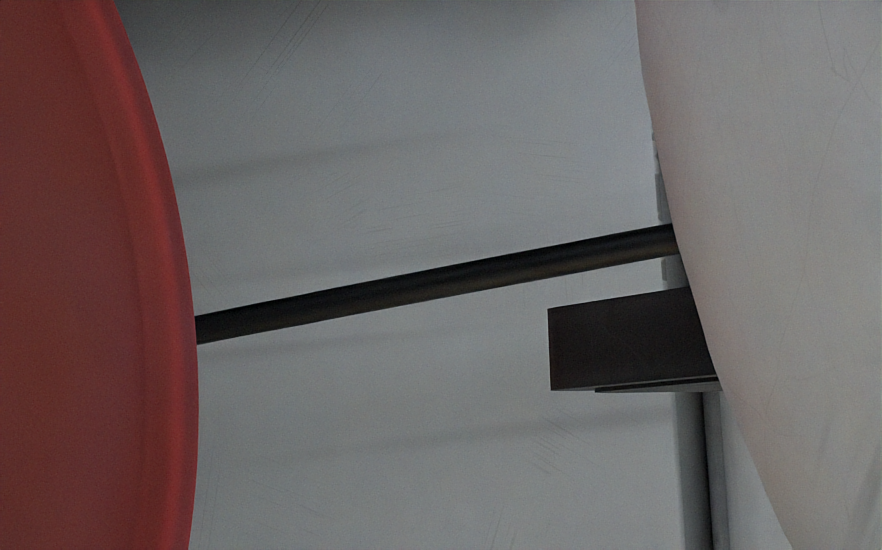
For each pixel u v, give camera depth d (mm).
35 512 298
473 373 546
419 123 570
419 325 555
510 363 542
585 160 546
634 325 90
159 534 323
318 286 571
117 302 328
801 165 59
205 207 592
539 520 529
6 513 291
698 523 526
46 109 318
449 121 566
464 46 569
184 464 331
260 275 579
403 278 498
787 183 60
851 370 59
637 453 522
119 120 334
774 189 60
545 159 551
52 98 320
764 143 60
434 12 576
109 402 321
